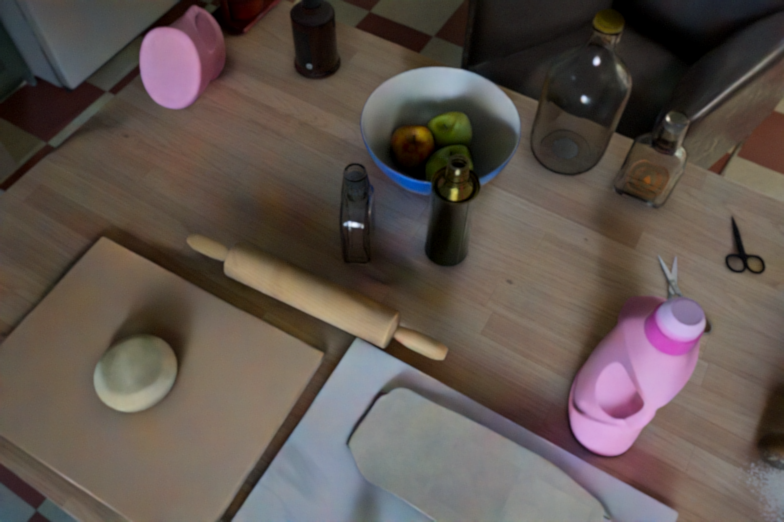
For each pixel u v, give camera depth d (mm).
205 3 2752
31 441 826
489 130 1083
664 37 1941
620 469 830
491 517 773
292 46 1252
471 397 880
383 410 842
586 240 1017
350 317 889
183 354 892
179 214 1039
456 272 985
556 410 871
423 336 884
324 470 808
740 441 850
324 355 912
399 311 902
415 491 788
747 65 1511
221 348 897
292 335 928
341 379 872
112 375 838
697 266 993
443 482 794
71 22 2245
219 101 1173
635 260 998
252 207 1047
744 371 902
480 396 881
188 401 856
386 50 1248
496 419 844
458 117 1047
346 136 1130
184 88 1009
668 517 780
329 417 844
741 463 834
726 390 887
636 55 1854
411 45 2617
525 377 896
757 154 2322
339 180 1078
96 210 1043
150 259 994
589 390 797
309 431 834
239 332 910
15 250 1001
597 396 781
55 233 1018
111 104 1168
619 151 1115
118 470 808
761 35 1587
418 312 948
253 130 1136
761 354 916
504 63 1901
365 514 781
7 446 840
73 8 2227
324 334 929
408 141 1025
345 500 789
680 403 877
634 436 807
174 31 966
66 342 900
